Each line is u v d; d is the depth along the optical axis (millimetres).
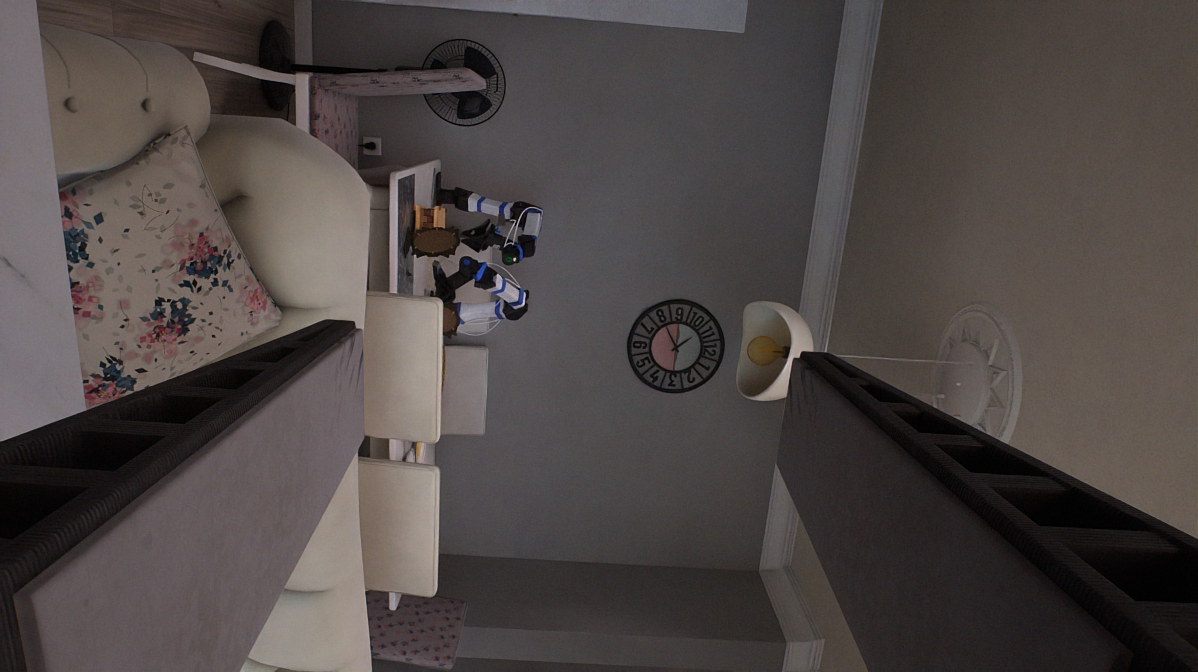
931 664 59
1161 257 1761
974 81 2661
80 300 1233
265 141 1469
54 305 670
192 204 1316
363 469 2570
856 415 79
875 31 3574
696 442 4261
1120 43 1938
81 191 1214
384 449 2930
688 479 4323
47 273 657
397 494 2576
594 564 4440
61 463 56
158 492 50
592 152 3817
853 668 3364
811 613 3927
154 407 65
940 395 2643
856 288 3638
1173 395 1699
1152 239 1792
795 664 3883
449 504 4339
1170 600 52
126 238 1249
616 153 3820
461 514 4358
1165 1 1791
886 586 68
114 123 1152
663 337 4063
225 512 61
